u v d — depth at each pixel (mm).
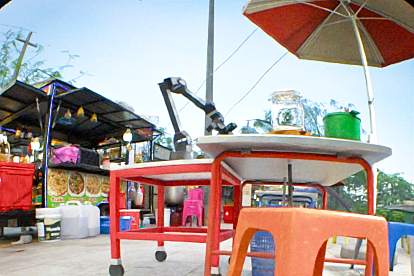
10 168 2168
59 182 2795
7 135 3317
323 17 1612
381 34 1483
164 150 5224
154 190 5081
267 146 701
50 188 2675
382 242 426
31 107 2480
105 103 2681
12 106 2333
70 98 2496
